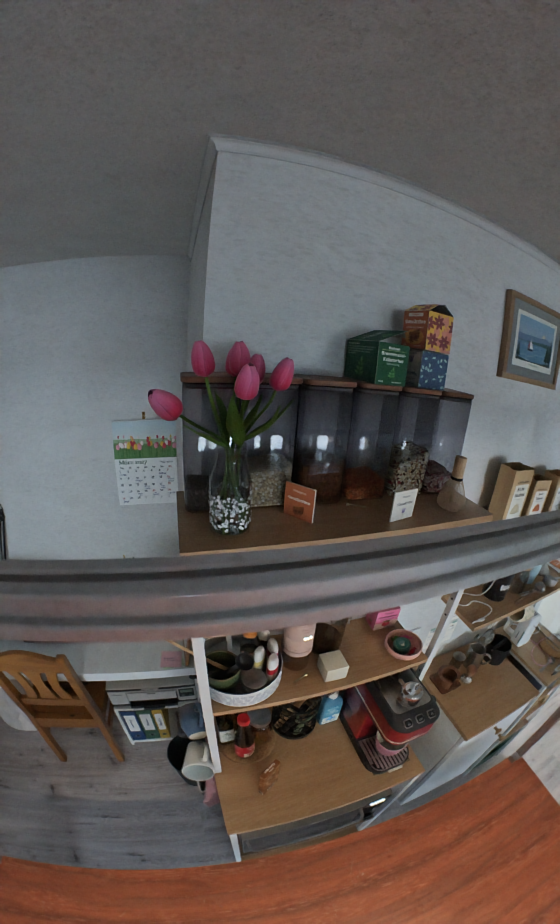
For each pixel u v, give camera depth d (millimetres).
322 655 749
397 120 329
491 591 1018
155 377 1449
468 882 443
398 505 573
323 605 163
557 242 580
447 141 352
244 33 175
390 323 657
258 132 404
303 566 172
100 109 286
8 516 1446
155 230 922
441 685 1064
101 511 1600
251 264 542
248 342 597
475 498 932
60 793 1064
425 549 192
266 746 848
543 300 748
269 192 493
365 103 301
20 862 386
